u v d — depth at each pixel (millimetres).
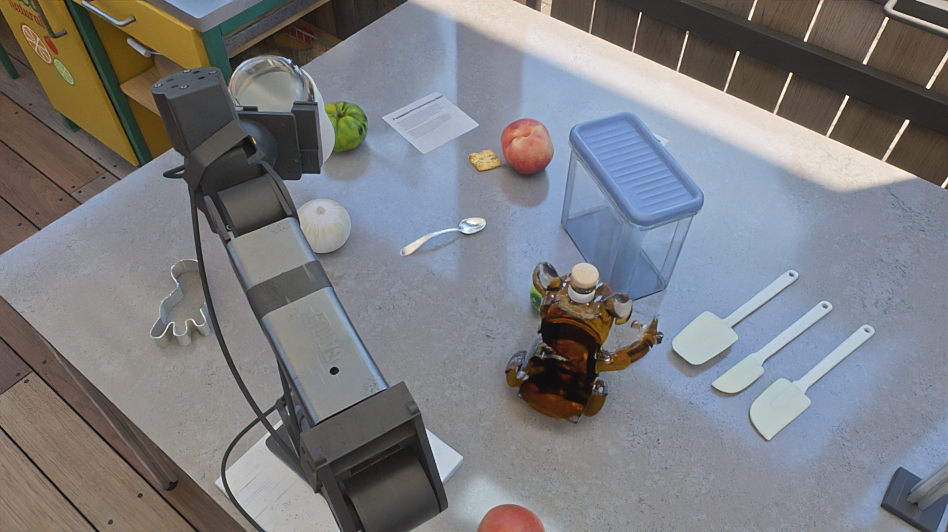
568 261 1109
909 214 1182
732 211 1181
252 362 989
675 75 1410
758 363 983
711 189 1212
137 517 1656
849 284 1088
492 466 899
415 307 1051
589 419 941
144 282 1073
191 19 1433
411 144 1273
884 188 1219
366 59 1429
